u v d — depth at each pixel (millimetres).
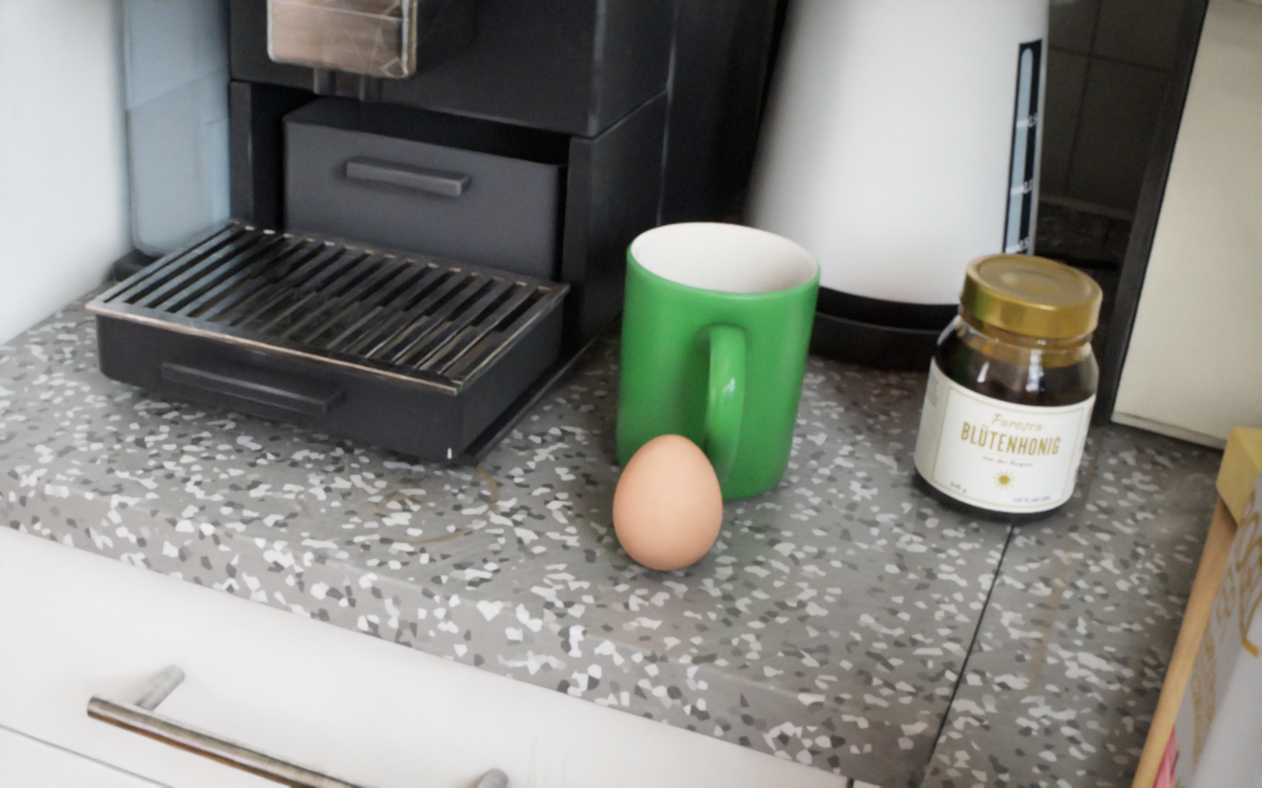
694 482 630
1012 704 593
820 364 825
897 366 819
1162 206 744
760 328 657
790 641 622
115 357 741
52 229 832
